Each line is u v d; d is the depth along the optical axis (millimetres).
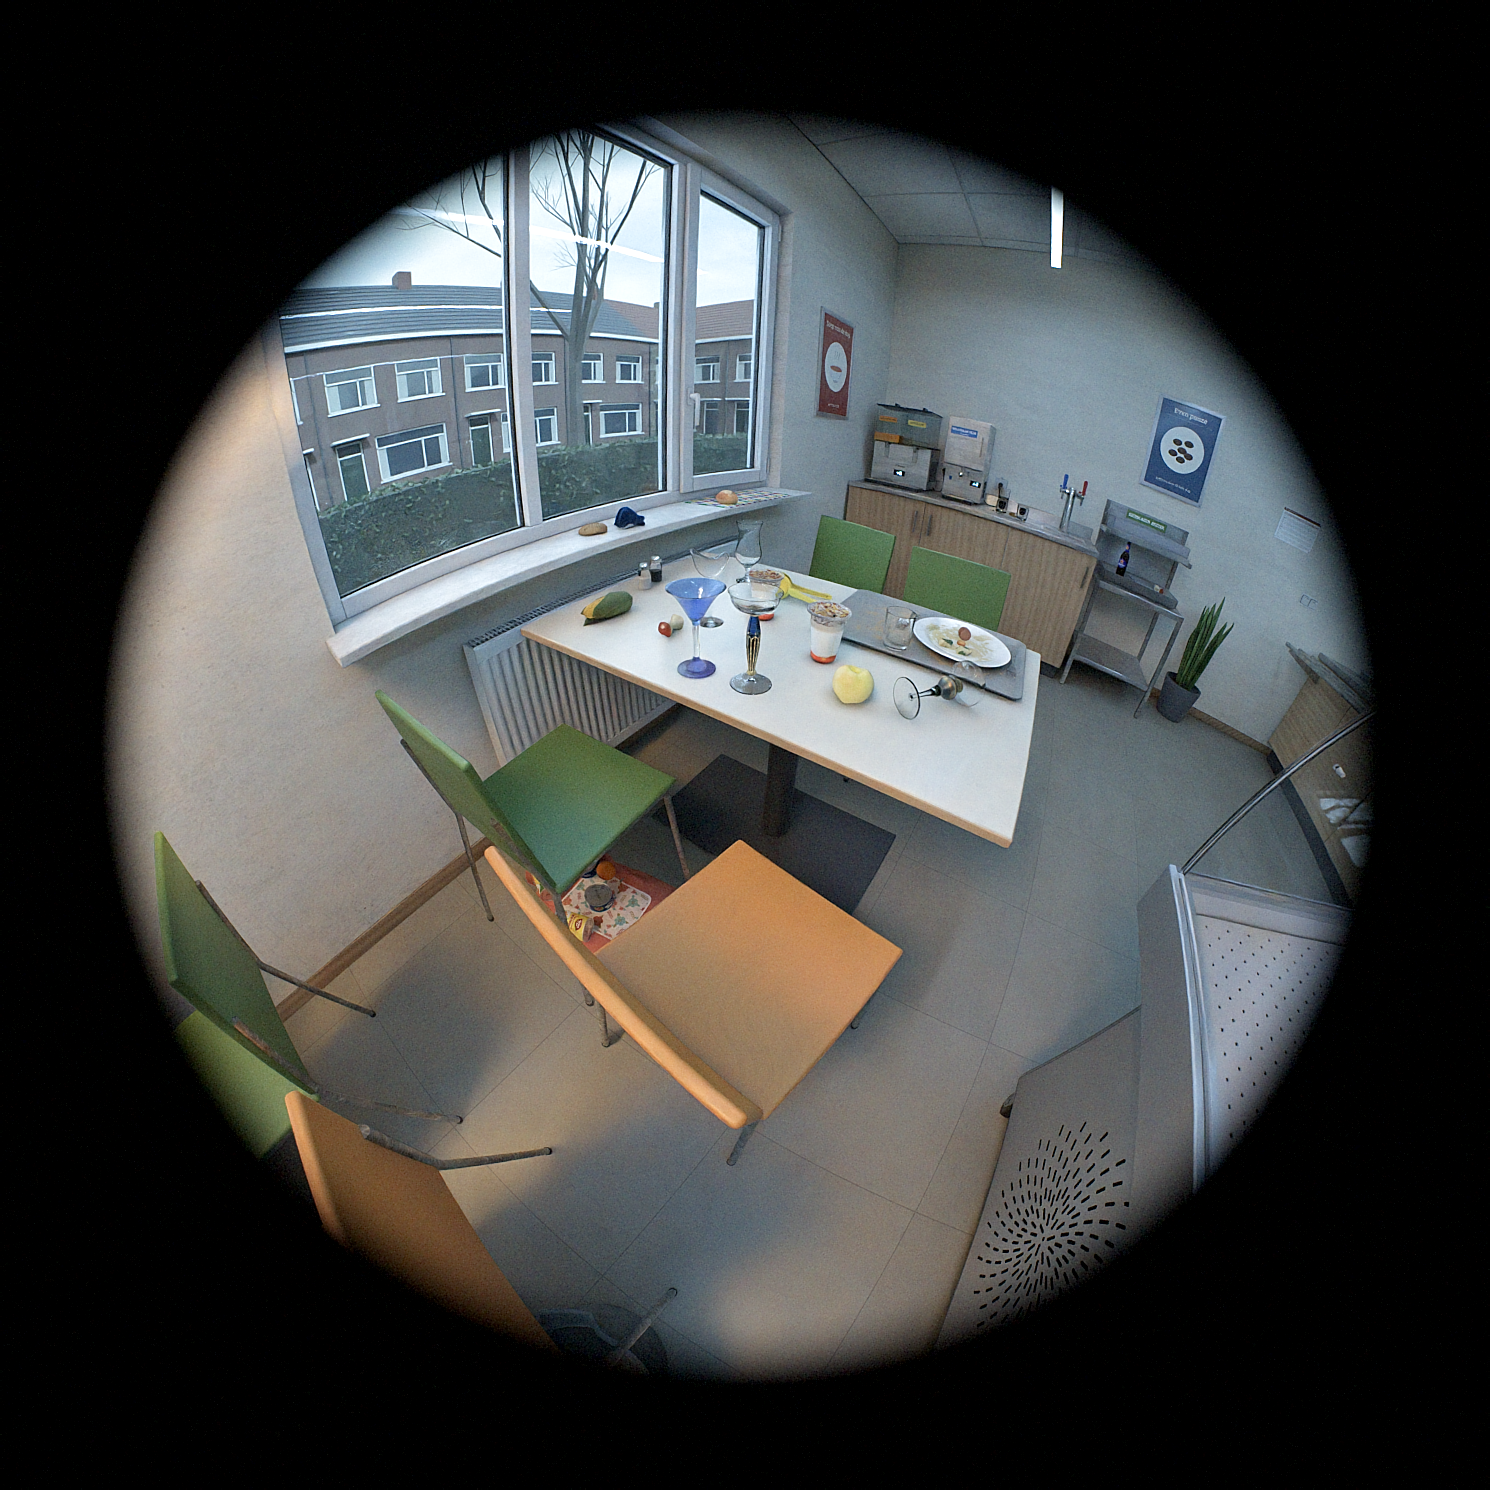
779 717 846
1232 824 453
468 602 928
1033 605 2408
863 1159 783
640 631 1103
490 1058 920
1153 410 1679
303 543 641
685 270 1089
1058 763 1939
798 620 1182
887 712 874
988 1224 539
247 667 621
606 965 740
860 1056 999
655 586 1350
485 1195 642
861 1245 616
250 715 655
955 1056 975
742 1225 664
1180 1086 317
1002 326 1931
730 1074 603
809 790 1765
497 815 664
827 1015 684
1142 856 1472
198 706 541
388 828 1081
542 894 1289
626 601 1152
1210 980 435
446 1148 707
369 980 1008
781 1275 571
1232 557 1788
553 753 1169
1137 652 2544
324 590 771
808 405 1983
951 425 2256
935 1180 721
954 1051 987
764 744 1968
